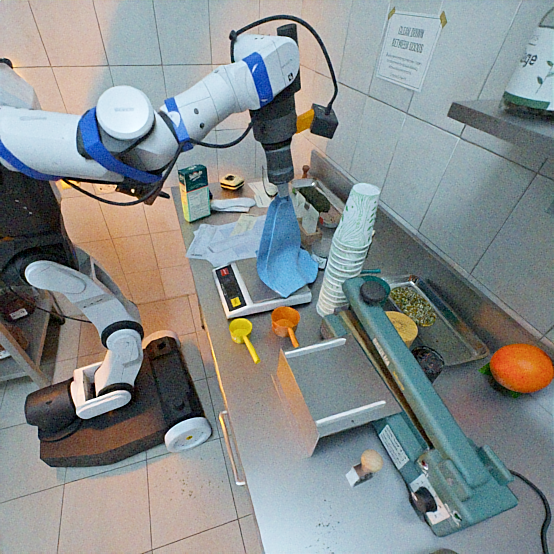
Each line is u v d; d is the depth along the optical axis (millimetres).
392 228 988
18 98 579
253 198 1263
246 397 650
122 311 1050
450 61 724
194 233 1071
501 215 681
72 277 858
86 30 1138
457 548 483
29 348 1534
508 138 437
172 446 1331
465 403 656
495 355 646
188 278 2060
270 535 488
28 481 1324
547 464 575
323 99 1258
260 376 686
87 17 1117
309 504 519
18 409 1542
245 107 526
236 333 765
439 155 799
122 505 1274
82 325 1929
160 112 489
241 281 851
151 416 1365
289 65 510
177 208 1188
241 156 1618
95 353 1790
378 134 996
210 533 1218
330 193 1261
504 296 709
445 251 838
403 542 487
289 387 612
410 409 548
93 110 443
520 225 649
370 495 531
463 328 773
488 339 745
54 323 1934
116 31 1163
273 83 511
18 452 1403
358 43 1005
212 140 1523
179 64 1286
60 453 1247
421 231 903
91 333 1888
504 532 500
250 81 488
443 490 445
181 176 1011
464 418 633
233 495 1311
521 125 422
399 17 833
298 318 755
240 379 679
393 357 540
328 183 1305
